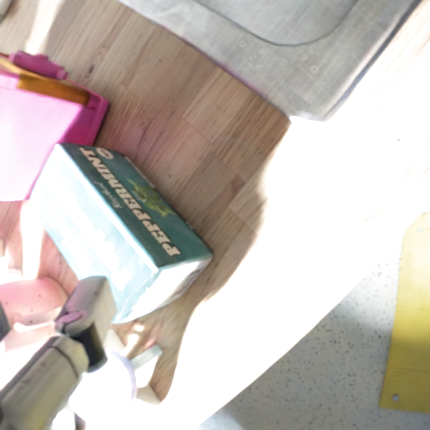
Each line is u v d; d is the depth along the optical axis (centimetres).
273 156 26.8
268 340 27.2
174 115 30.9
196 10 29.5
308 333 115.8
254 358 27.7
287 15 42.9
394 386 100.5
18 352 31.6
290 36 42.8
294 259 26.2
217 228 29.1
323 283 25.1
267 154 27.0
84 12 36.8
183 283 28.2
